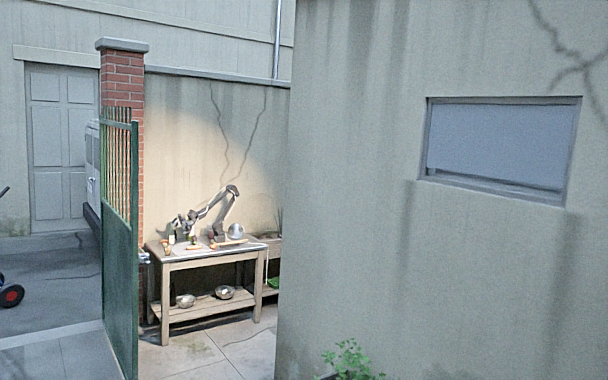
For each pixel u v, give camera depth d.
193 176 4.137
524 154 1.434
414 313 1.833
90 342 3.656
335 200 2.258
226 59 7.739
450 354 1.686
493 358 1.532
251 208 4.567
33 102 6.307
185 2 7.160
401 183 1.866
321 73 2.316
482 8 1.514
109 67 3.514
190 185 4.135
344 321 2.234
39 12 6.050
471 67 1.559
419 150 1.777
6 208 6.226
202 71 3.976
